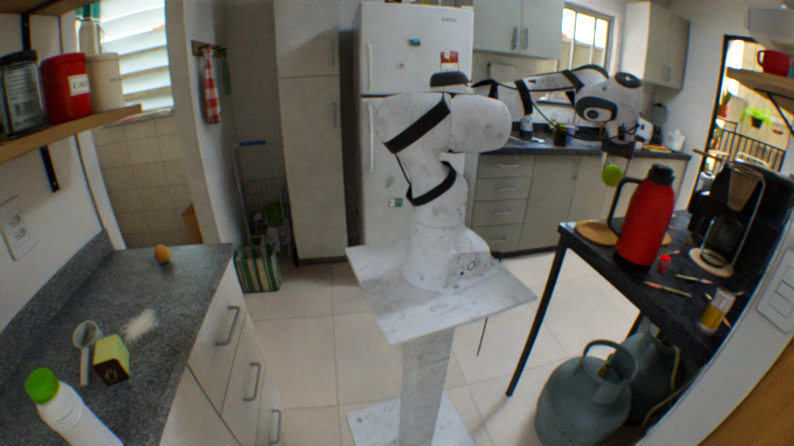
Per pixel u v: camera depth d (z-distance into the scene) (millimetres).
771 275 302
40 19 385
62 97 372
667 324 529
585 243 810
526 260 2338
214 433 518
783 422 225
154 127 1915
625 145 739
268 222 2169
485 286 659
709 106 1971
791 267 260
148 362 423
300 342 1597
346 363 1485
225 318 713
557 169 2040
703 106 2035
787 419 219
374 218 1839
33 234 435
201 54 1378
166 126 1935
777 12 453
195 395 486
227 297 747
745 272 621
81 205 619
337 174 1947
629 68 2242
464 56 1522
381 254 775
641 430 1009
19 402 265
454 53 1503
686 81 2159
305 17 1511
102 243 681
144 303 554
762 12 510
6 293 346
